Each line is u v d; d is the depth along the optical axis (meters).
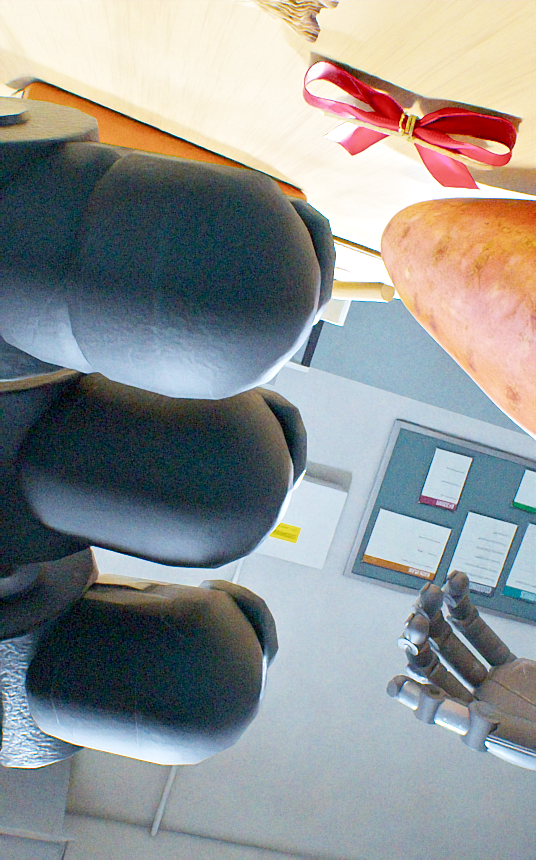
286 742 3.290
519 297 0.273
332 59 0.234
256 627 0.075
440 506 3.183
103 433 0.062
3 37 0.342
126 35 0.278
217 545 0.063
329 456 3.091
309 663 3.240
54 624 0.071
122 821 3.247
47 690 0.070
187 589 0.074
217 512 0.061
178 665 0.067
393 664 3.296
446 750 3.409
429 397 3.106
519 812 3.521
